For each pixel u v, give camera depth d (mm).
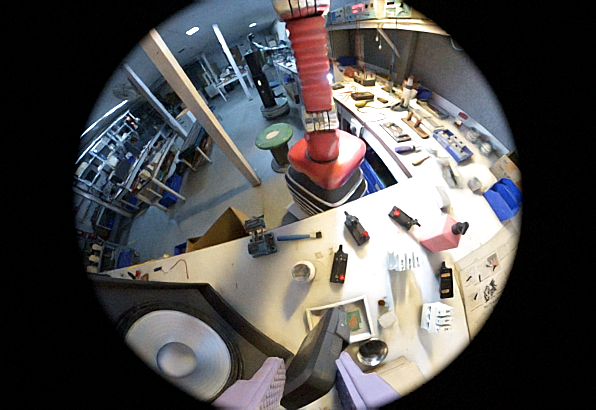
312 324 332
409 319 264
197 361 142
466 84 369
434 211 394
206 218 1693
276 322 361
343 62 1295
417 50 530
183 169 2516
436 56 436
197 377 105
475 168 392
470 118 457
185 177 2329
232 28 2098
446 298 248
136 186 1351
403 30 496
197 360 144
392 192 476
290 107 2506
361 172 724
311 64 232
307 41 175
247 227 475
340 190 688
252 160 1966
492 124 328
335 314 95
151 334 120
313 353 54
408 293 307
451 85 471
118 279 137
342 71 1199
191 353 146
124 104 1898
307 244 470
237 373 143
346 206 498
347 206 498
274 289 419
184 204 1961
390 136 602
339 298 364
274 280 434
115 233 2647
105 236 2618
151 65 1329
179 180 2251
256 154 2008
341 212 493
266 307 392
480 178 364
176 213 1927
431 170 466
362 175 716
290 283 420
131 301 136
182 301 259
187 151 1820
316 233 474
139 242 1937
